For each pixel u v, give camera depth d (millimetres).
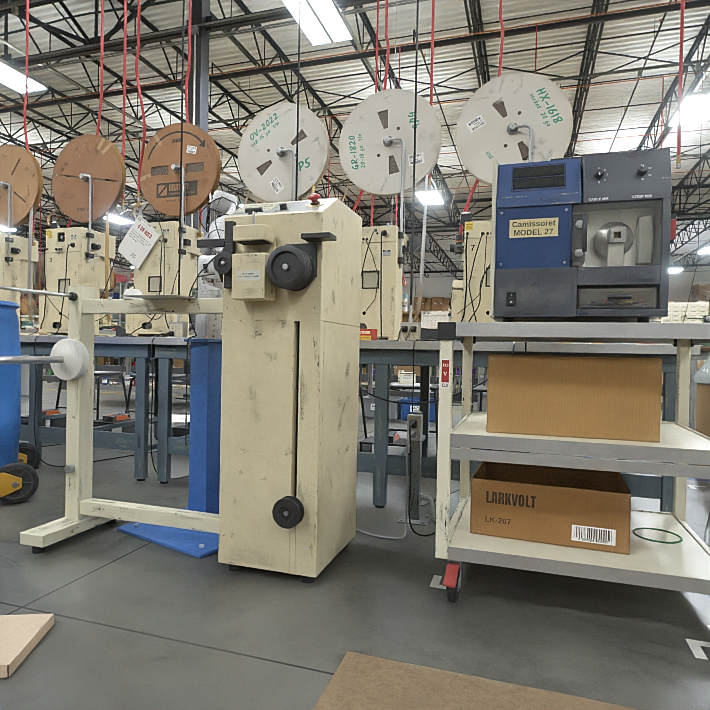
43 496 2550
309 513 1636
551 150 2840
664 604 1569
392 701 1102
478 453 1511
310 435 1633
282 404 1661
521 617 1475
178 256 3491
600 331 1408
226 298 1718
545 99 2847
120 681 1158
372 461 2488
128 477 2950
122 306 1938
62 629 1364
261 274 1596
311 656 1267
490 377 1599
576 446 1432
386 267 3027
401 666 1225
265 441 1679
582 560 1469
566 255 1518
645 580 1384
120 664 1220
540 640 1358
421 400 3517
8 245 3947
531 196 1525
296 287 1570
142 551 1893
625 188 1452
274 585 1643
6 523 2157
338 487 1810
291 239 1648
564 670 1231
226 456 1721
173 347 2795
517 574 1761
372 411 5696
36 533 1850
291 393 1651
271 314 1670
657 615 1502
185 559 1829
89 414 2035
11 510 2326
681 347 1871
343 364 1829
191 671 1199
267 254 1607
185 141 3522
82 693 1116
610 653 1306
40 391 3106
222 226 2244
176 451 2812
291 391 1651
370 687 1147
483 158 2946
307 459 1636
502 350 2257
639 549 1561
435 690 1141
